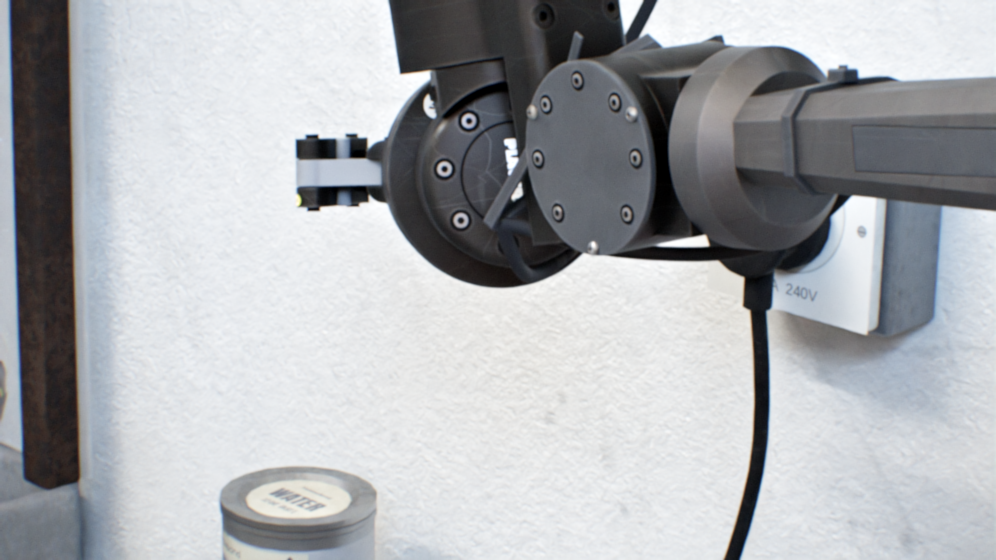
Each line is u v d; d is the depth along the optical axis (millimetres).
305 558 1262
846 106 681
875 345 1135
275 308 1402
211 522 1477
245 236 1407
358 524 1273
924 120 656
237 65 1384
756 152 707
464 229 812
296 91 1357
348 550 1272
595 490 1267
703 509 1221
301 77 1352
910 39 1090
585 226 755
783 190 726
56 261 1463
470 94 812
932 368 1116
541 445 1286
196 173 1425
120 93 1457
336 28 1327
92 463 1545
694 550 1230
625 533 1259
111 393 1518
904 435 1133
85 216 1501
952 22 1074
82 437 1546
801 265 1085
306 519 1263
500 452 1306
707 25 1163
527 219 814
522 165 788
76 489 1508
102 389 1523
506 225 799
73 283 1476
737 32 1152
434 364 1326
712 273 1129
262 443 1432
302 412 1404
